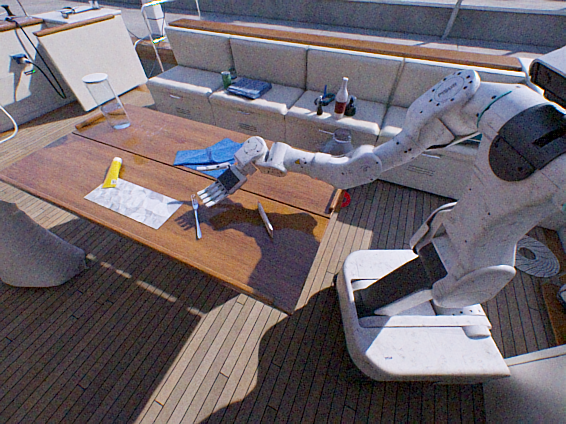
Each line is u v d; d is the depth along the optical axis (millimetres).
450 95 548
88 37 2589
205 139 1194
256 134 2218
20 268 1271
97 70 2756
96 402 1077
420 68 1701
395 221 1759
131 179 1000
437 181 1805
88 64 2658
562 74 329
